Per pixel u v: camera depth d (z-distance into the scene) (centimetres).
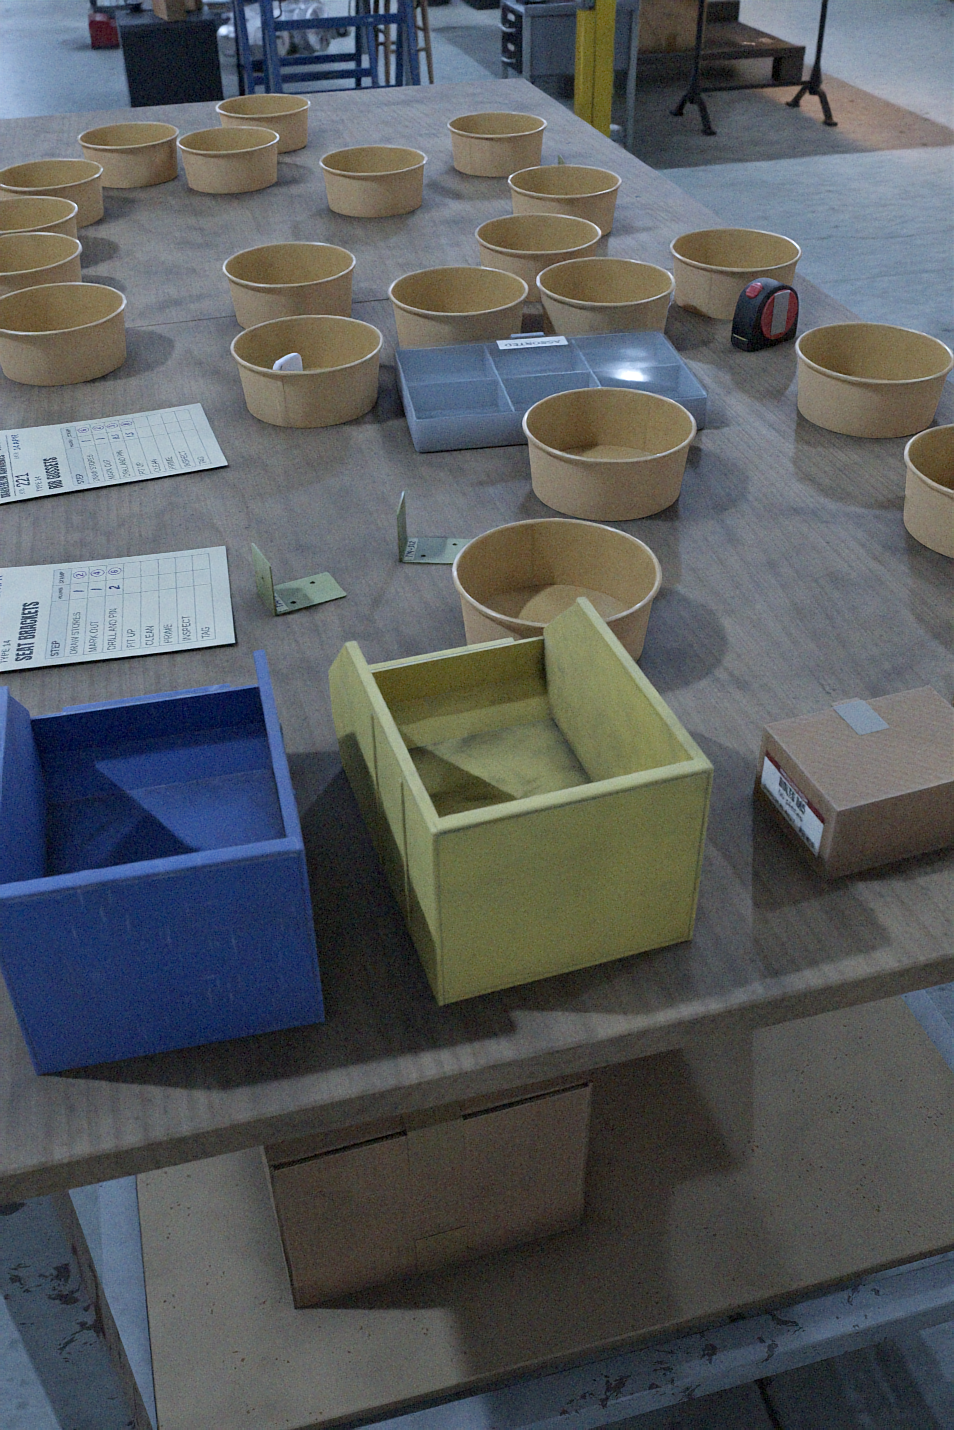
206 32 565.7
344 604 103.2
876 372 134.6
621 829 67.6
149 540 111.6
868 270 415.0
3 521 114.6
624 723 77.5
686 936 74.5
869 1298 122.1
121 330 140.1
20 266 161.2
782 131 553.6
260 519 114.2
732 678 94.7
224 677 95.6
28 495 117.7
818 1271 122.4
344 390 127.2
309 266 156.0
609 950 73.0
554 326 142.5
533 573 103.0
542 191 181.0
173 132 200.3
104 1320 90.1
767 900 77.1
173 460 123.1
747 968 73.0
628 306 137.6
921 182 492.2
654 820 68.0
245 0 562.6
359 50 607.9
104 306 145.1
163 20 563.7
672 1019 70.3
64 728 83.3
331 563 108.1
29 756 79.8
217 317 152.7
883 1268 123.7
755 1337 119.3
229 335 148.1
